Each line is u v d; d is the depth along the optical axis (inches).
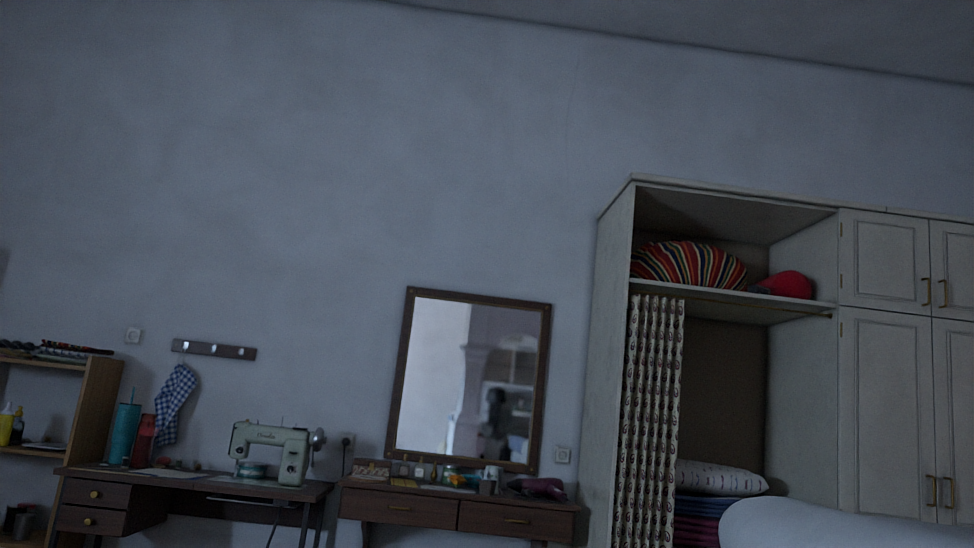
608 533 98.72
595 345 121.72
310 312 125.88
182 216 127.92
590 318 128.93
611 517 99.21
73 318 122.72
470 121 135.87
